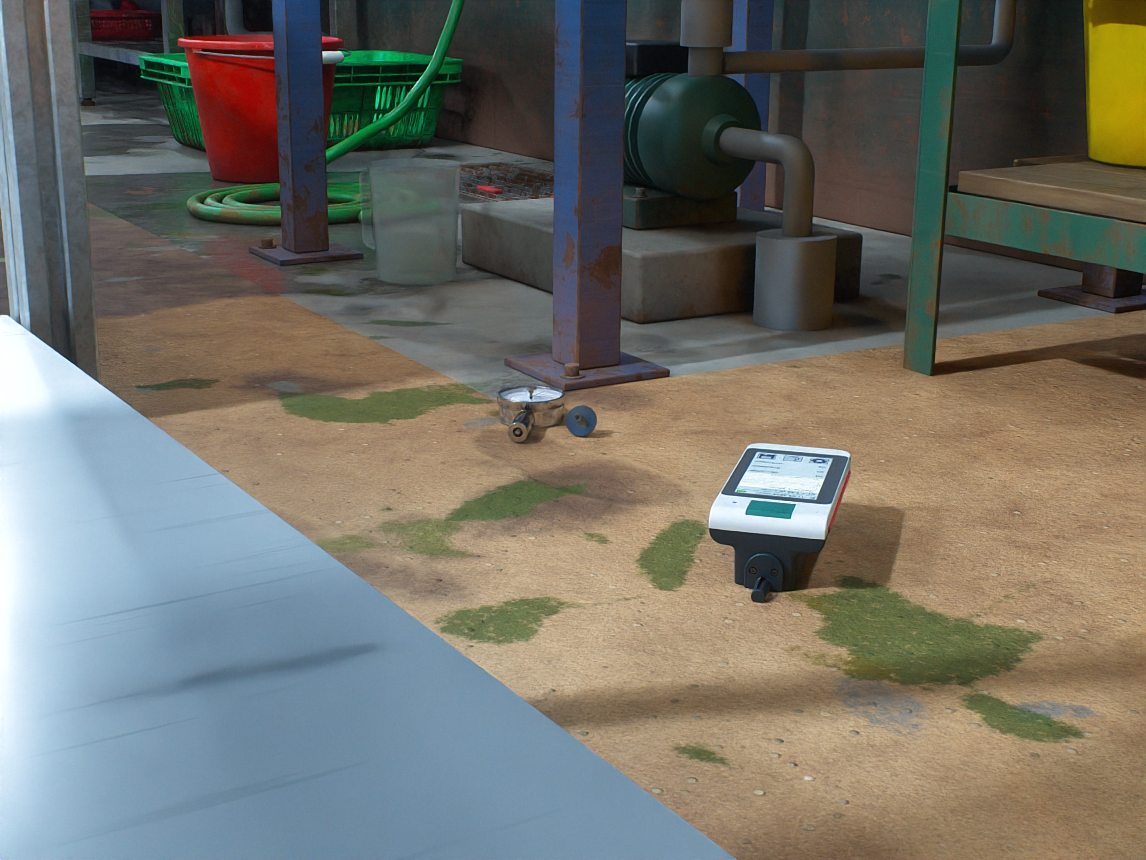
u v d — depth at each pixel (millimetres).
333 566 430
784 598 1013
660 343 1699
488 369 1582
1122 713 862
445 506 1180
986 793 777
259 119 2847
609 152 1504
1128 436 1375
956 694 882
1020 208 1447
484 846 294
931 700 874
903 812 756
